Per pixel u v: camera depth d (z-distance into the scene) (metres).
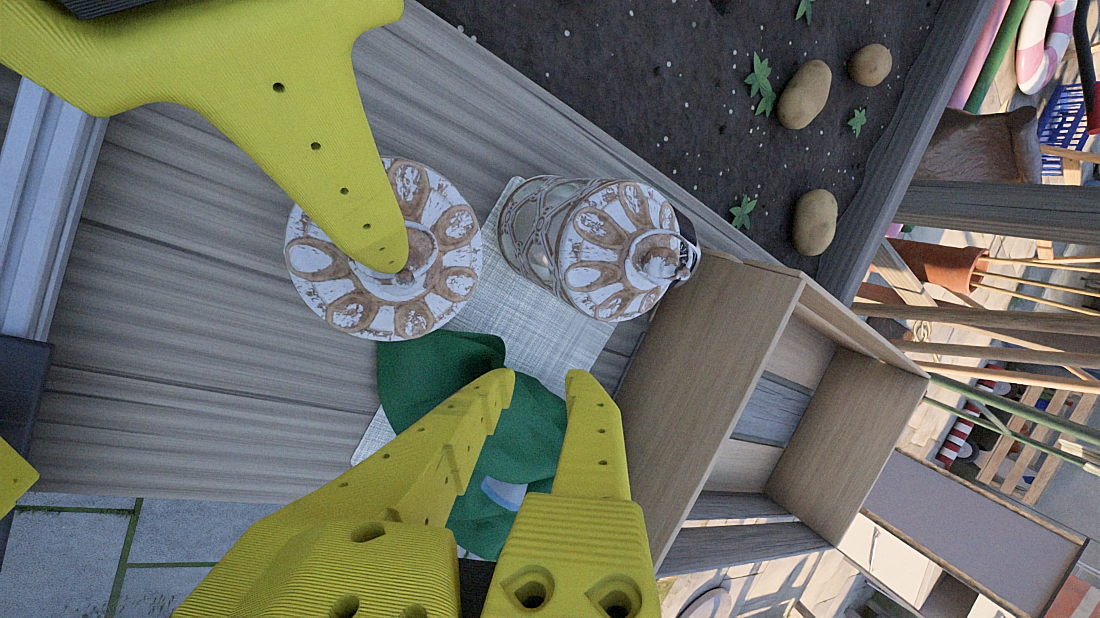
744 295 0.290
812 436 0.541
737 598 2.064
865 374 0.511
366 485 0.074
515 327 0.302
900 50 0.575
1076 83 2.236
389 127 0.224
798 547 0.437
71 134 0.152
